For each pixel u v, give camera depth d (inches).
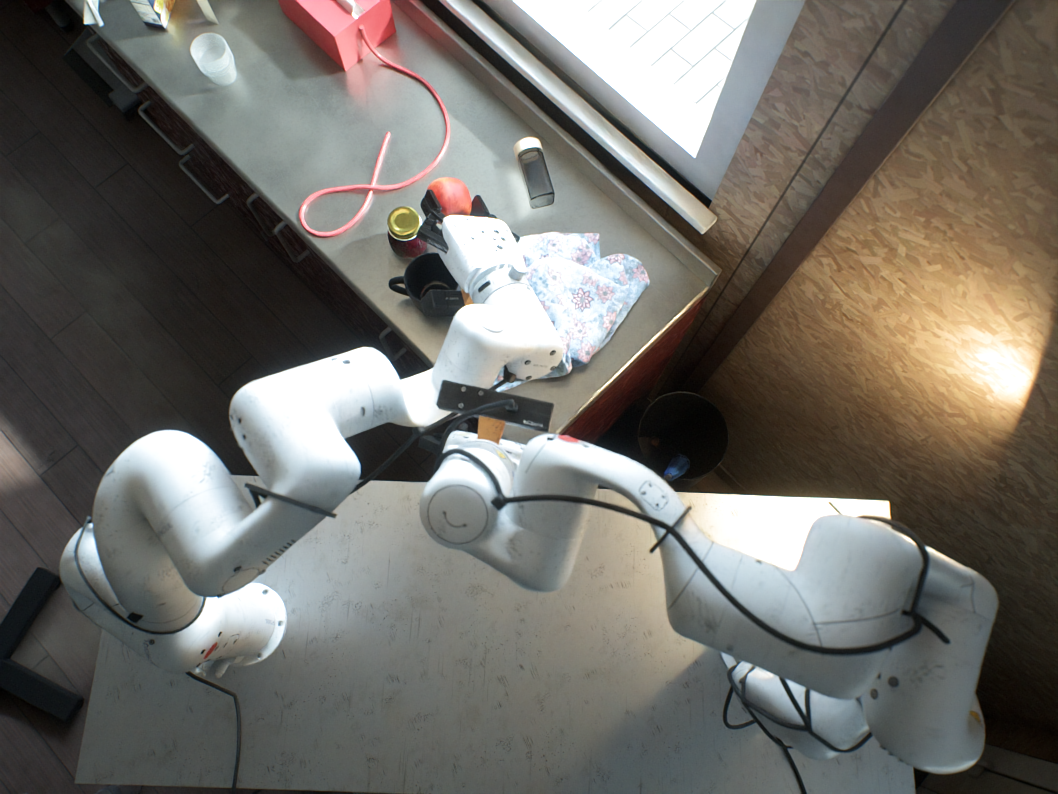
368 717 47.82
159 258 91.61
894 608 24.46
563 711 47.94
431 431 86.39
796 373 56.37
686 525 26.26
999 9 27.16
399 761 47.20
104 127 96.02
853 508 51.18
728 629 25.07
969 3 27.78
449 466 28.55
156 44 57.41
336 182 54.61
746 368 61.88
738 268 52.14
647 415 74.77
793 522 50.93
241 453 85.70
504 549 27.62
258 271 91.24
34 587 79.72
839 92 35.19
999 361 39.79
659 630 49.17
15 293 90.42
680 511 26.44
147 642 37.26
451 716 47.85
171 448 30.09
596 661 48.69
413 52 57.34
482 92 56.50
